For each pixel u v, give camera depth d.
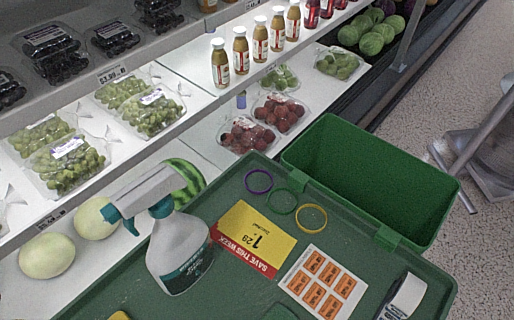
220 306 0.509
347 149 0.790
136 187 0.336
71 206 0.804
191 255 0.460
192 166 1.213
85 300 0.498
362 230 0.596
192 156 1.464
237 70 1.138
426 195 0.708
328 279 0.538
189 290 0.525
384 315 0.490
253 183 0.670
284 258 0.561
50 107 0.663
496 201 1.601
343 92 1.738
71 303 0.480
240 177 0.680
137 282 0.532
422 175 0.685
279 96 1.563
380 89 1.724
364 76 1.894
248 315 0.501
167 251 0.422
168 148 1.494
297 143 0.708
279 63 1.244
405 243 0.553
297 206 0.635
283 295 0.522
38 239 1.027
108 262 1.130
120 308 0.504
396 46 2.127
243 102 1.650
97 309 0.503
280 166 0.663
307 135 0.732
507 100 1.363
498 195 1.615
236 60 1.107
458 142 1.859
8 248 0.722
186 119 0.984
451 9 2.394
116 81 1.007
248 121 1.441
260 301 0.515
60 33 0.660
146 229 1.218
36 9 0.928
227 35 1.347
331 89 1.806
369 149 0.743
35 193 0.811
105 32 0.752
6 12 0.915
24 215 0.768
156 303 0.510
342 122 0.751
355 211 0.595
